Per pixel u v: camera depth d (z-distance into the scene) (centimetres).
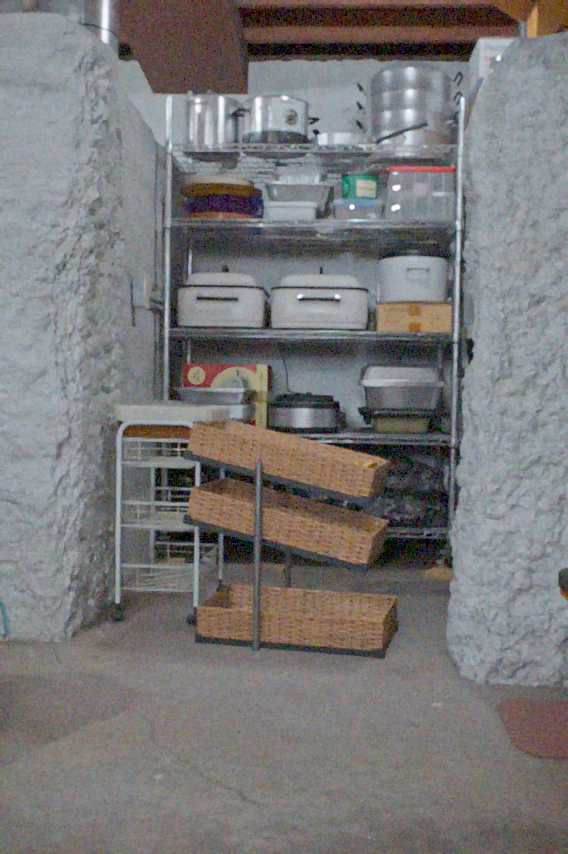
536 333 234.8
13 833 157.2
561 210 232.7
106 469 311.3
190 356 444.0
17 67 264.3
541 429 237.6
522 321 234.9
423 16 430.0
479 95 238.9
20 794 171.9
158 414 297.3
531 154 233.2
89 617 296.6
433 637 284.8
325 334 382.1
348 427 459.1
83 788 174.9
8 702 220.6
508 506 236.2
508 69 233.2
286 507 299.1
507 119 234.8
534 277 233.8
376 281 455.1
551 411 234.6
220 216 384.5
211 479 389.8
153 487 337.2
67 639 274.8
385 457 396.9
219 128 391.0
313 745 197.8
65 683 235.2
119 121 304.6
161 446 412.1
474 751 196.2
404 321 382.8
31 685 233.2
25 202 266.2
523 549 236.5
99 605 305.0
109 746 195.2
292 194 384.1
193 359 461.7
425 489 387.9
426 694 231.9
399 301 388.9
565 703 225.7
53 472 270.3
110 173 292.9
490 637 239.9
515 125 233.1
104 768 184.1
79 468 274.4
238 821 162.9
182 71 429.8
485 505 239.3
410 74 395.7
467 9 428.8
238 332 404.1
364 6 394.1
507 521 236.5
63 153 264.3
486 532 238.9
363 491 261.1
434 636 286.0
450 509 382.9
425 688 236.5
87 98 266.0
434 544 438.9
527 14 299.6
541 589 239.8
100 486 300.9
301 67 452.4
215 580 361.0
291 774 182.9
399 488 387.7
